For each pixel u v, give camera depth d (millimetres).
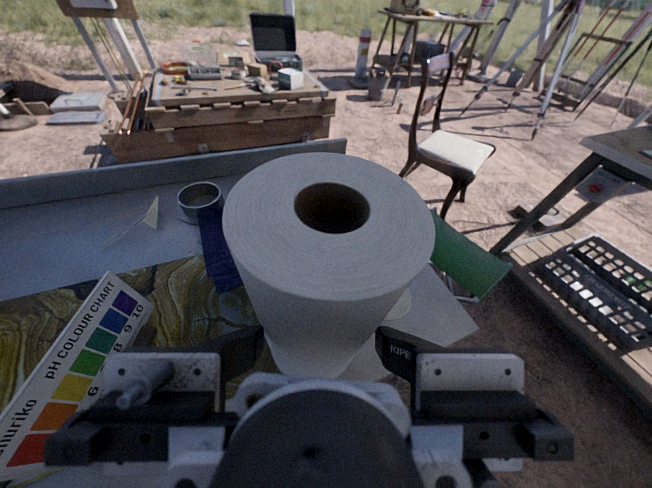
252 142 1673
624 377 842
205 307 311
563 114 3282
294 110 1571
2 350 262
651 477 826
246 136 1625
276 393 64
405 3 2835
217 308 312
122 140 1373
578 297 1016
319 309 92
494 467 91
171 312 304
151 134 1405
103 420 79
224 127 1529
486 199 1830
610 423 923
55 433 74
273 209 113
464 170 1240
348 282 91
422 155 1364
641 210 1897
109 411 79
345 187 134
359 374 275
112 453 79
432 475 63
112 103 2412
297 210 131
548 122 3033
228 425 78
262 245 99
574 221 1338
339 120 2573
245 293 329
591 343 913
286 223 108
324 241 103
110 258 350
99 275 331
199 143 1545
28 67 2293
